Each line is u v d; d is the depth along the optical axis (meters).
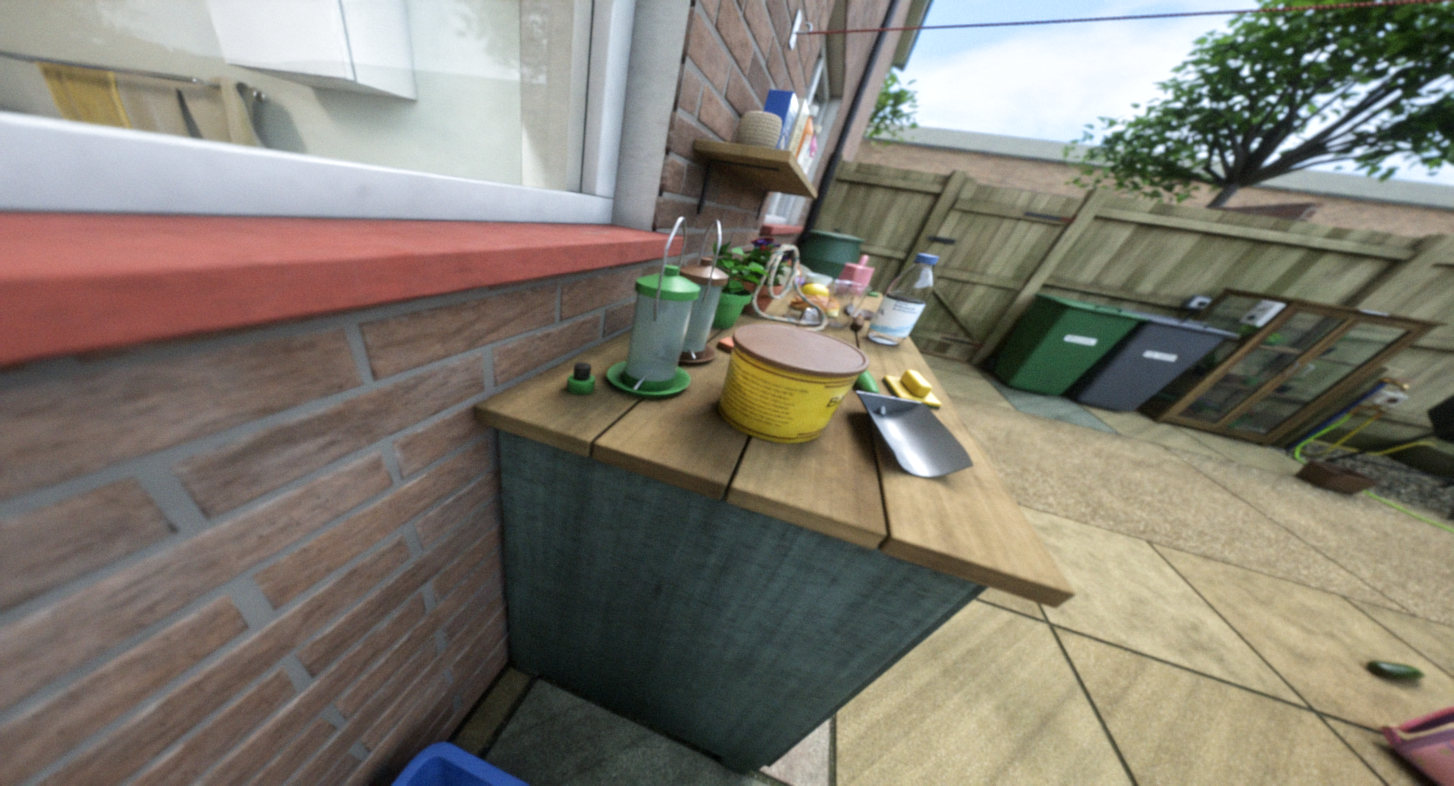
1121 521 1.612
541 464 0.450
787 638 0.465
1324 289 2.648
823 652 0.457
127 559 0.212
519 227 0.438
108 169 0.208
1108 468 2.035
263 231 0.230
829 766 0.736
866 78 2.723
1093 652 1.037
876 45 2.629
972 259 3.115
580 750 0.699
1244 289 2.767
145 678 0.239
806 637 0.453
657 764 0.697
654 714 0.691
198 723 0.281
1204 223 2.640
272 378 0.239
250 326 0.220
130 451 0.196
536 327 0.461
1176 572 1.384
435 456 0.392
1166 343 2.553
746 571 0.430
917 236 3.213
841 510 0.342
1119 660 1.028
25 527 0.175
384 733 0.496
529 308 0.436
